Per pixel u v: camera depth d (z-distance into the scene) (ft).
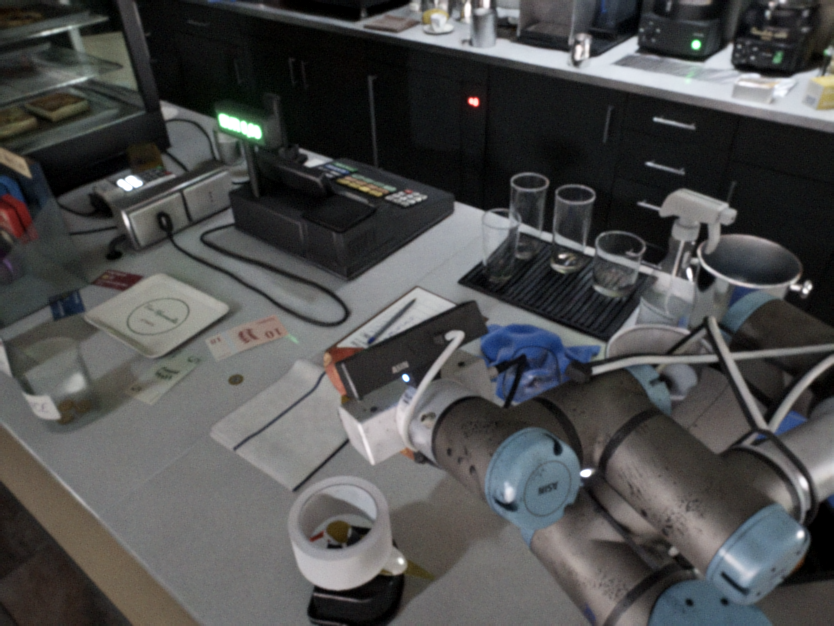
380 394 1.822
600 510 1.798
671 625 1.576
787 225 6.568
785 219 6.551
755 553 1.201
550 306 3.765
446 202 4.564
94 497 2.810
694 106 6.568
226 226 4.603
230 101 4.064
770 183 6.472
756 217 6.723
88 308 3.906
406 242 4.358
